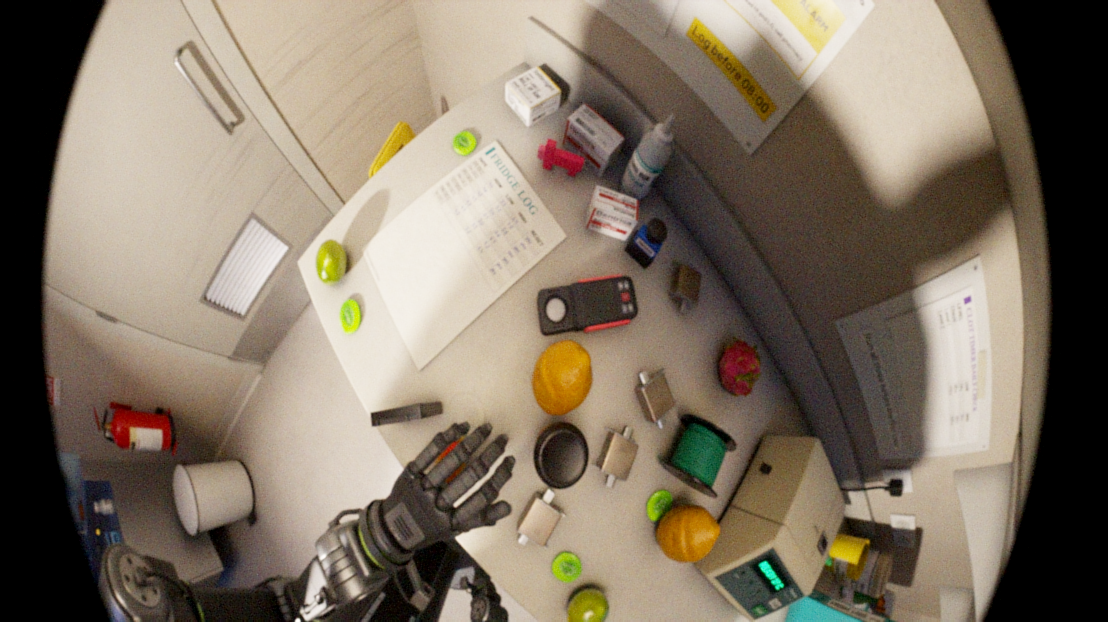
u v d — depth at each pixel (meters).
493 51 0.630
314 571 0.190
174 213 0.335
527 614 1.043
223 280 0.654
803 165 0.263
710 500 0.403
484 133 0.499
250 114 0.471
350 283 0.411
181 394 0.549
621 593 0.356
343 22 0.568
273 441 1.029
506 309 0.434
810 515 0.268
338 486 1.058
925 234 0.125
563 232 0.469
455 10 0.608
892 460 0.251
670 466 0.356
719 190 0.414
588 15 0.385
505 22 0.528
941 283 0.112
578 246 0.470
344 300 0.404
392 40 0.768
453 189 0.463
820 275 0.316
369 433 1.145
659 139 0.365
